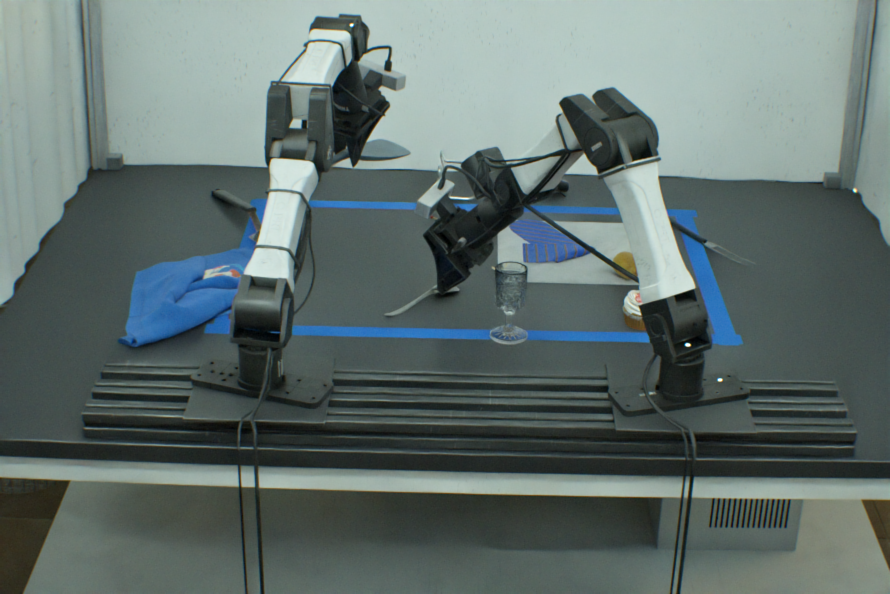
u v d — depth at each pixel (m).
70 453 2.114
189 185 3.013
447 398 2.169
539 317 2.510
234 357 2.251
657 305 2.118
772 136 3.092
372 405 2.163
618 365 2.262
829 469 2.121
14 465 2.135
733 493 2.150
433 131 3.085
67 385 2.253
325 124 2.210
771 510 2.730
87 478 2.143
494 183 2.374
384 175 3.088
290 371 2.217
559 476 2.138
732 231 2.871
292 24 2.988
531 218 2.899
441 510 2.870
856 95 3.017
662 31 2.998
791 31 2.994
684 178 3.322
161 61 3.024
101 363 2.320
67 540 2.733
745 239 2.837
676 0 2.971
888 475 2.126
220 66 3.031
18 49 2.530
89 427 2.111
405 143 3.101
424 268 2.675
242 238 2.775
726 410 2.145
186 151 3.109
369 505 2.879
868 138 3.016
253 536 2.771
